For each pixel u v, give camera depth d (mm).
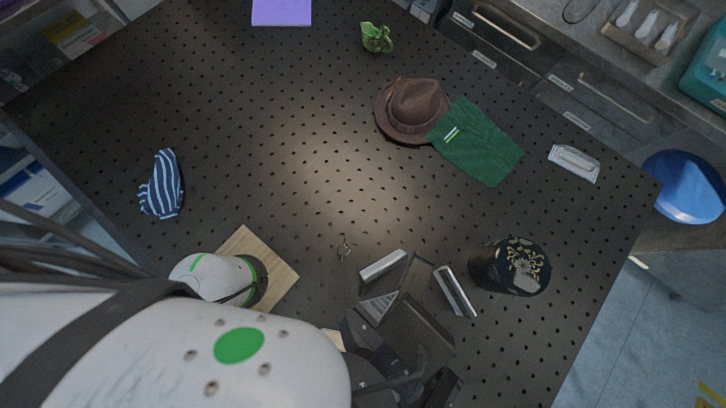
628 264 1580
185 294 164
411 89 801
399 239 781
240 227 756
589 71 912
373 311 369
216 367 99
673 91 819
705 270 1197
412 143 846
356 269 763
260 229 780
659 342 1465
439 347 236
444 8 1400
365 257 762
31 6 788
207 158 821
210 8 987
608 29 845
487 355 707
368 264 757
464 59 981
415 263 446
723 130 788
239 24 973
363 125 882
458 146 876
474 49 1129
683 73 842
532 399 683
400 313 248
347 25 998
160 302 132
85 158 801
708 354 1461
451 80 952
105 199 770
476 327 725
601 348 1441
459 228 800
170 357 101
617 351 1441
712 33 844
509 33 989
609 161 892
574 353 719
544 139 903
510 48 1028
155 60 911
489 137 887
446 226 800
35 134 814
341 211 804
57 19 1147
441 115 904
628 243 815
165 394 91
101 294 135
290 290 727
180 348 105
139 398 90
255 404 90
